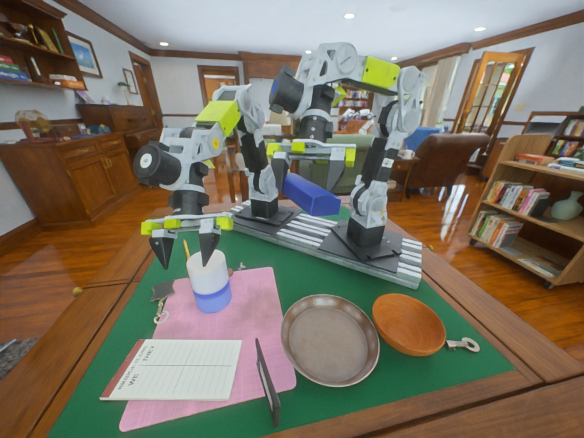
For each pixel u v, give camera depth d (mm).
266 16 3258
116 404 312
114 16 3331
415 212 2730
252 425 293
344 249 587
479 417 303
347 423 296
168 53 5240
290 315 430
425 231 2299
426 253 654
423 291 515
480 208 1931
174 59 5348
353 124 6329
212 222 389
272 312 453
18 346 1139
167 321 430
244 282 530
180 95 5706
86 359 367
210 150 414
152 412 301
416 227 2376
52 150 1913
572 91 3128
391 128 464
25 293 1469
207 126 440
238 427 291
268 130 2195
